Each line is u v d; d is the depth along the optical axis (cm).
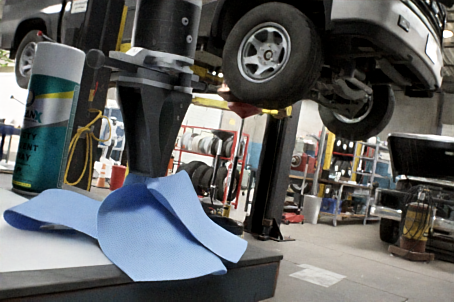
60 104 51.8
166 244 35.1
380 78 400.0
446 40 986.0
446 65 1004.5
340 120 458.7
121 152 1027.8
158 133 36.9
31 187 51.0
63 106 52.1
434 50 342.2
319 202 828.7
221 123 1512.1
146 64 37.5
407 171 750.2
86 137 345.0
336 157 1404.1
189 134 917.3
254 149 1674.4
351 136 448.9
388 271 488.1
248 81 324.1
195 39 37.0
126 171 752.0
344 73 349.2
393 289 404.8
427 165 731.6
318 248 566.2
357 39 326.9
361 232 825.5
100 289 26.2
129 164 37.9
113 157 1187.8
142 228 36.2
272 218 582.4
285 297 324.5
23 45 559.3
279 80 305.1
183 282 32.1
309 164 899.7
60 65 51.4
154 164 37.2
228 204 439.2
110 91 1150.5
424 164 733.4
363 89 388.9
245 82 324.5
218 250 38.3
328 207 874.0
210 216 267.8
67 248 31.0
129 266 29.1
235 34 334.5
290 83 300.3
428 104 1293.9
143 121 36.9
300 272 412.7
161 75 36.3
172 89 38.0
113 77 582.7
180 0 34.8
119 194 37.0
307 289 357.1
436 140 659.4
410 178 770.5
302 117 1560.4
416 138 678.4
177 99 39.0
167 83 37.4
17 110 718.5
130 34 419.9
